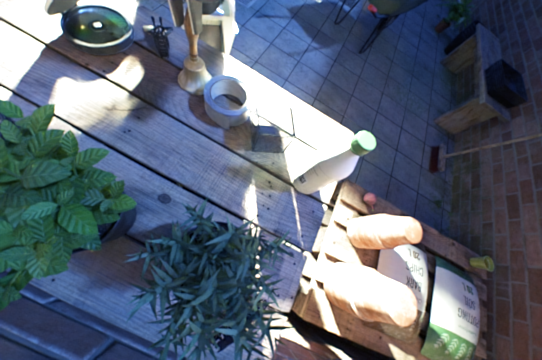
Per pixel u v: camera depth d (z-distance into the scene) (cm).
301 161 46.3
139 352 27.3
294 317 110.5
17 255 13.1
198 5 29.5
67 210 16.8
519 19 205.1
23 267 15.1
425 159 183.2
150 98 40.8
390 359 117.9
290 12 195.3
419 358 93.6
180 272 15.4
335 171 31.0
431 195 170.6
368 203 109.2
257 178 42.0
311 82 172.0
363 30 222.4
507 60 194.5
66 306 28.4
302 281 105.9
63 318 25.8
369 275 74.7
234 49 159.5
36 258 14.6
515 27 205.1
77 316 27.8
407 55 232.8
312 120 51.2
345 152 28.9
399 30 246.7
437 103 218.7
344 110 172.6
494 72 165.2
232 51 158.2
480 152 173.5
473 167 172.2
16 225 15.3
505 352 101.3
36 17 39.2
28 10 39.2
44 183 14.7
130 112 38.8
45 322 23.6
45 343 21.0
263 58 165.1
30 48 37.0
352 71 193.0
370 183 155.5
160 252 17.5
